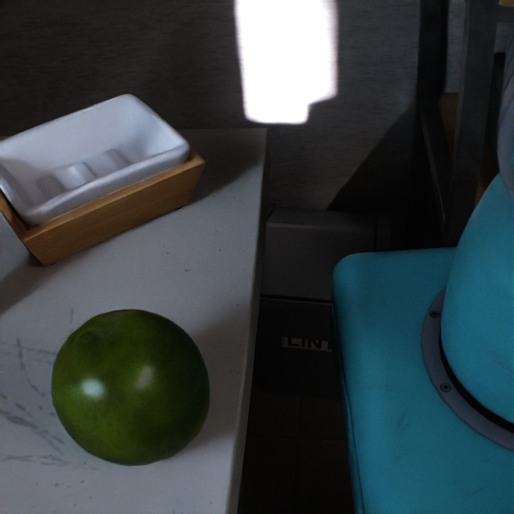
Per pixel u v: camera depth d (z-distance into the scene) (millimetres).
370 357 421
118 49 1336
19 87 1427
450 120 1204
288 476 1386
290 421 1471
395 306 442
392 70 1264
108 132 534
